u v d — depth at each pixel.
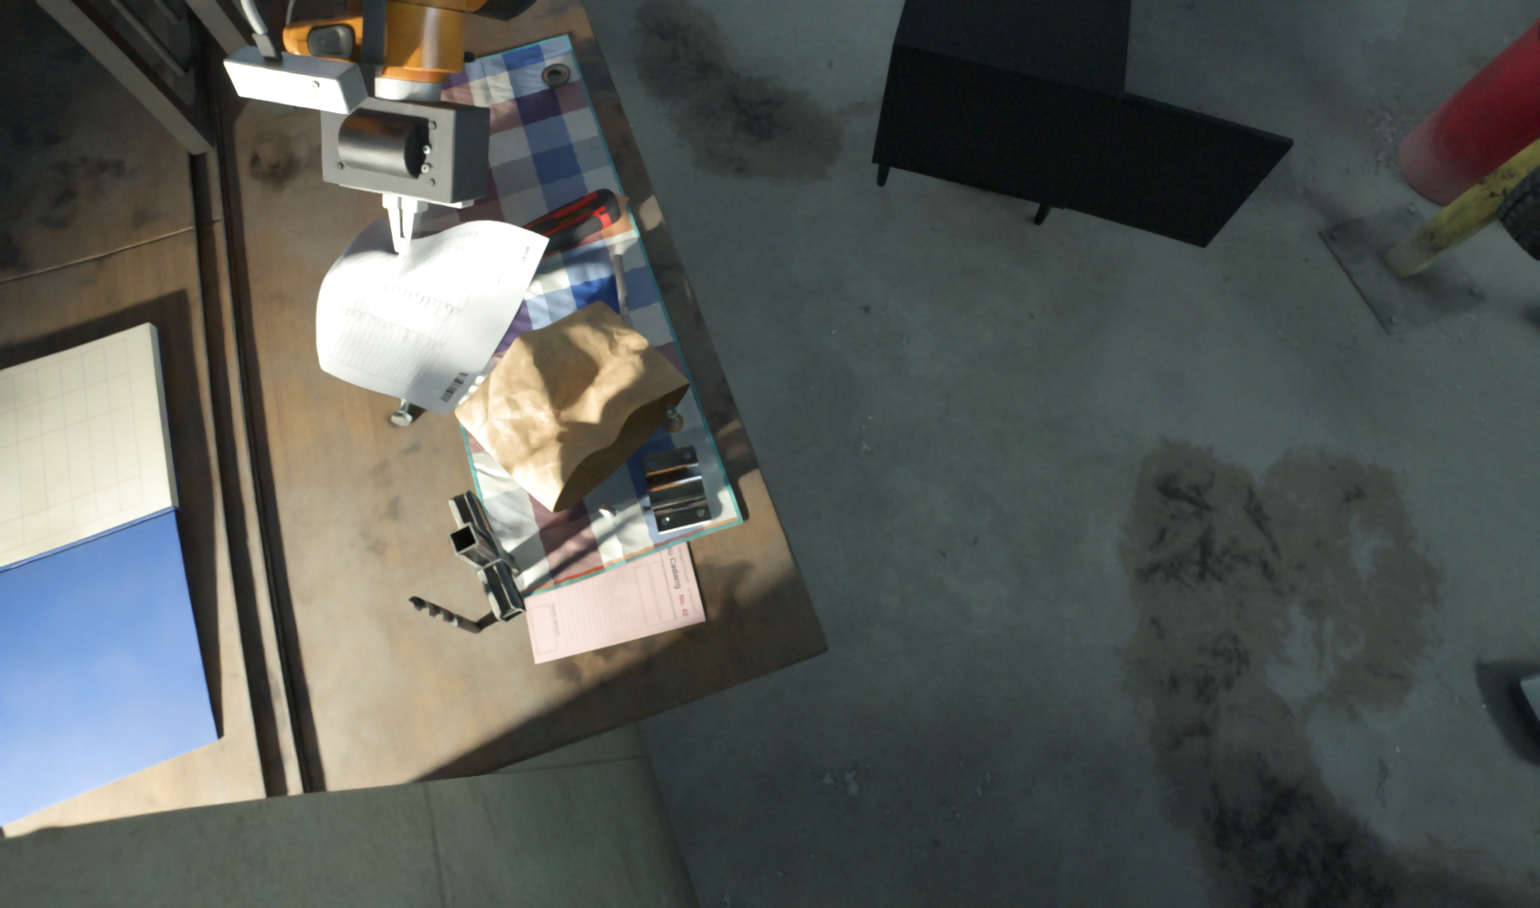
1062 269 1.949
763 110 2.103
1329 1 2.333
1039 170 1.758
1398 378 1.871
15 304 0.762
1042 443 1.788
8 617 0.644
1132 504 1.743
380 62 0.551
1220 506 1.745
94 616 0.647
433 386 0.729
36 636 0.640
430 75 0.584
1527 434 1.826
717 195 2.001
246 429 0.714
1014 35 1.558
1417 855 1.496
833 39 2.204
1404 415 1.836
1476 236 2.030
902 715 1.582
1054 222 1.998
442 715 0.637
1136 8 2.292
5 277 0.773
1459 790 1.540
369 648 0.654
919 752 1.557
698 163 2.036
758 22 2.222
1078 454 1.781
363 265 0.686
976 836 1.503
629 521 0.696
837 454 1.769
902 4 2.263
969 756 1.556
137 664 0.637
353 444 0.717
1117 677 1.613
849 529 1.712
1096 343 1.880
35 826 0.599
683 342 0.758
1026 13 1.582
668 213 1.980
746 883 1.467
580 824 0.839
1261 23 2.290
